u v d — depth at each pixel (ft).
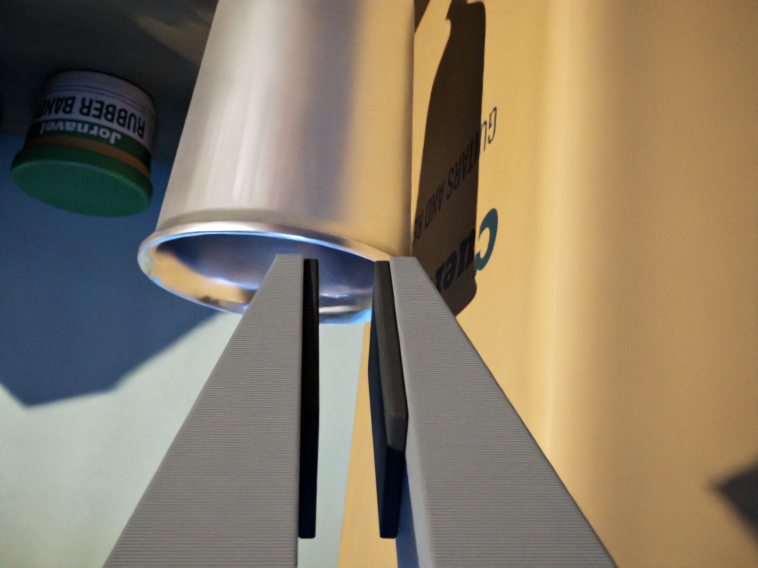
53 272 1.954
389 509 0.356
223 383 0.334
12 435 1.845
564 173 0.726
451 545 0.275
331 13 0.877
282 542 0.272
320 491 1.935
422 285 0.399
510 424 0.323
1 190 1.981
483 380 0.344
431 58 1.308
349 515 1.344
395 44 0.914
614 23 0.769
